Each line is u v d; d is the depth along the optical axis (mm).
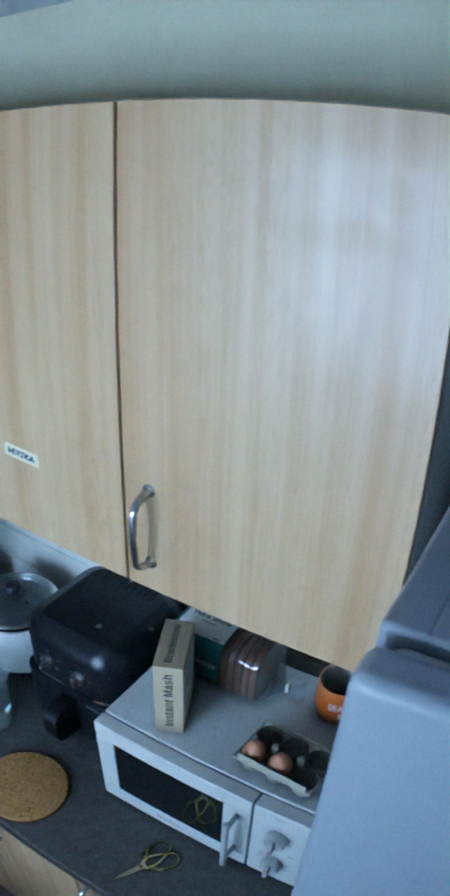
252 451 848
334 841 535
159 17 995
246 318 780
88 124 789
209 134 710
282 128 663
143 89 1072
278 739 1108
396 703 434
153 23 1006
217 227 753
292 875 1032
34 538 1727
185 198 760
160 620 1340
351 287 696
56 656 1288
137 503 952
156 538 1005
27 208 899
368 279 682
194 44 987
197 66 1002
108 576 1446
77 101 1153
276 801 994
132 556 982
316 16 865
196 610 1260
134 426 942
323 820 530
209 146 717
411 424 718
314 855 561
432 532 877
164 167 758
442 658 472
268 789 1015
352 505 798
